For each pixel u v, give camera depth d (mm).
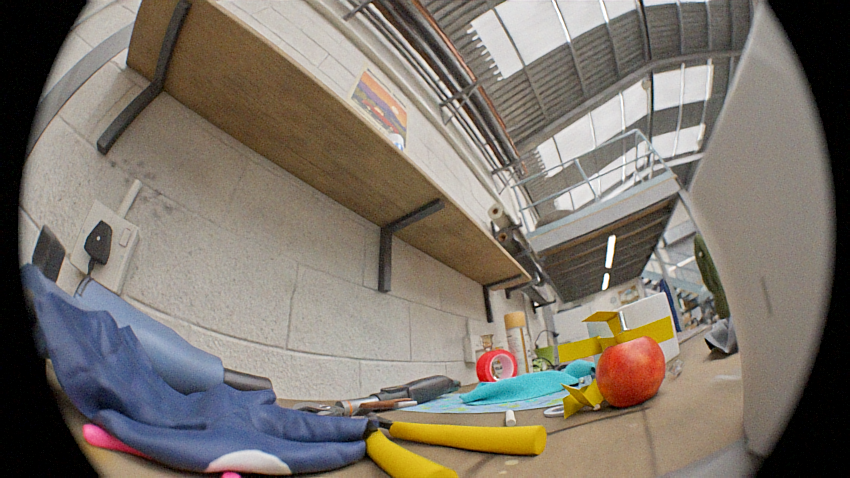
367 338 590
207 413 86
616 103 4847
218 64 287
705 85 3211
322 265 567
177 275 273
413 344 723
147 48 167
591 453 78
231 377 168
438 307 918
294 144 492
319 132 476
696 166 6084
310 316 484
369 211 727
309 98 404
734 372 51
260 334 374
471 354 913
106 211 146
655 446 50
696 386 80
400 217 763
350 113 448
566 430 130
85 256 98
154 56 194
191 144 344
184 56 237
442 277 1030
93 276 107
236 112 389
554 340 2452
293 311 454
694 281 5754
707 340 129
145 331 97
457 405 355
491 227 1987
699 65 2853
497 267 1149
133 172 218
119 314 77
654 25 2747
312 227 582
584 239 3295
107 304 68
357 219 732
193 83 295
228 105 369
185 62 249
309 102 411
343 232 667
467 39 3507
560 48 3700
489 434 127
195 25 198
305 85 379
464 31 3379
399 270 810
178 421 57
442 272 1046
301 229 551
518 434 114
